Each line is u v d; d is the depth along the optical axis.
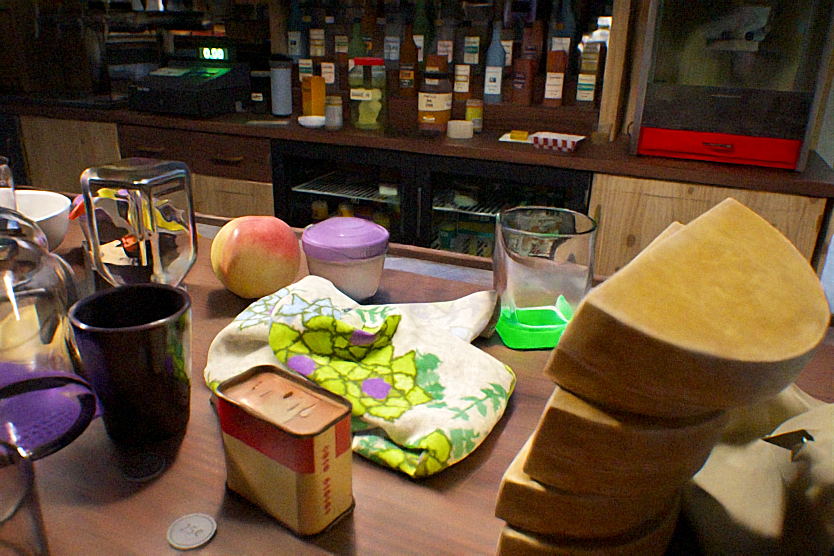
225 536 0.330
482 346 0.529
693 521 0.335
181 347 0.388
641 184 2.054
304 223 2.774
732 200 0.309
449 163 2.255
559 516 0.292
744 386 0.223
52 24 3.117
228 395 0.341
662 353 0.218
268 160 2.558
